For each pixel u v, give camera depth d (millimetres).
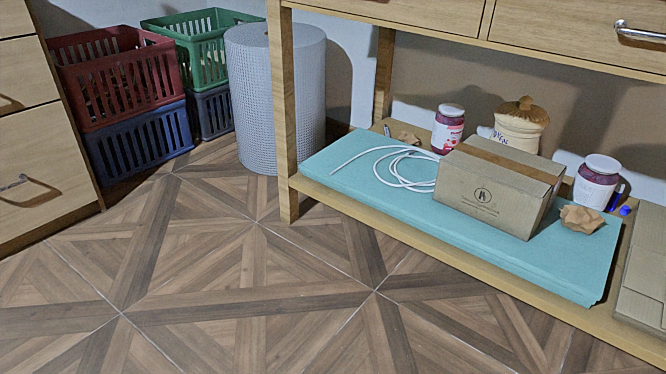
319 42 1446
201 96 1721
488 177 988
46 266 1206
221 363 971
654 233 1068
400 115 1677
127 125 1503
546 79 1287
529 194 935
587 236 1019
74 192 1297
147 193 1514
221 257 1256
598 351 1025
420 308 1119
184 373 949
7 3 1001
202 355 986
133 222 1379
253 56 1377
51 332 1026
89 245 1283
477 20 742
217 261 1242
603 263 943
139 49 1437
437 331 1060
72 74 1296
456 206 1083
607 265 938
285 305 1115
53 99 1155
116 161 1678
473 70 1414
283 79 1106
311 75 1469
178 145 1718
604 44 643
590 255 963
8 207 1163
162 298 1122
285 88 1125
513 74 1341
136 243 1296
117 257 1244
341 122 1883
